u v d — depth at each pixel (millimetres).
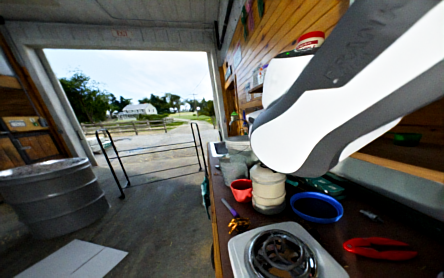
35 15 2461
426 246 408
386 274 347
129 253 1253
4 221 1782
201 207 1823
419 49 53
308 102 94
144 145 6403
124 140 8405
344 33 67
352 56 67
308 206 600
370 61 63
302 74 92
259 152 155
